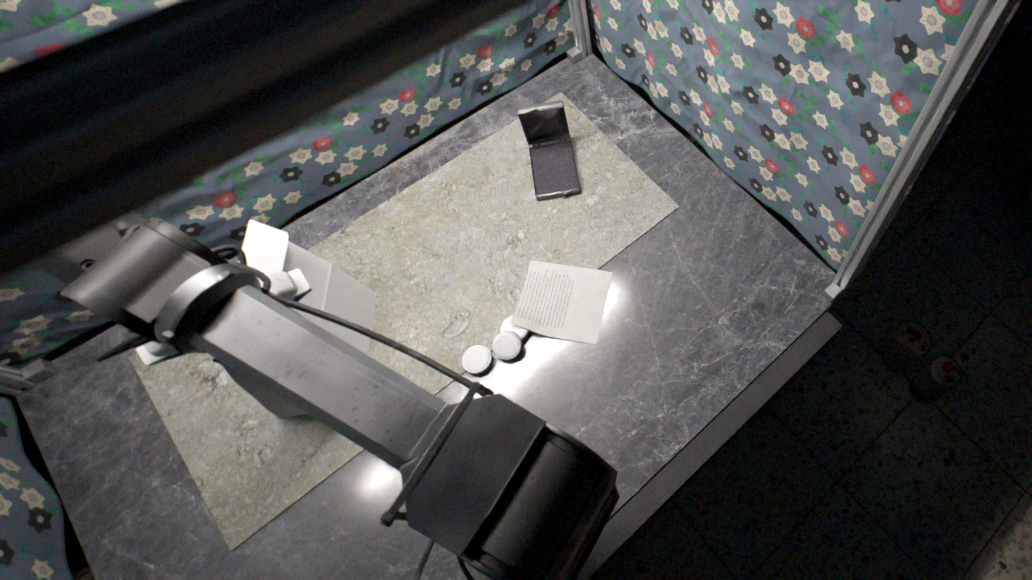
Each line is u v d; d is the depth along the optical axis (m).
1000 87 1.951
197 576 0.712
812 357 0.908
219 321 0.392
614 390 0.835
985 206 1.870
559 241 0.938
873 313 1.683
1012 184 1.860
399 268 0.904
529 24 1.017
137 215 0.471
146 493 0.751
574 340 0.864
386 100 0.918
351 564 0.723
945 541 1.417
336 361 0.388
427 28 0.130
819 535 1.410
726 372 0.854
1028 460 1.513
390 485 0.765
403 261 0.909
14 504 0.693
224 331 0.389
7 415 0.778
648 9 0.915
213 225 0.854
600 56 1.803
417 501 0.359
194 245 0.405
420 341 0.852
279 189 0.894
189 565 0.717
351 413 0.376
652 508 0.768
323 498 0.755
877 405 1.561
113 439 0.778
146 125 0.104
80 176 0.107
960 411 1.564
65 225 0.106
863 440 1.518
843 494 1.455
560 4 1.043
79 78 0.105
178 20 0.111
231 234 0.882
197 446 0.775
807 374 1.592
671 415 0.822
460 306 0.880
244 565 0.719
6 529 0.673
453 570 0.724
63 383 0.809
